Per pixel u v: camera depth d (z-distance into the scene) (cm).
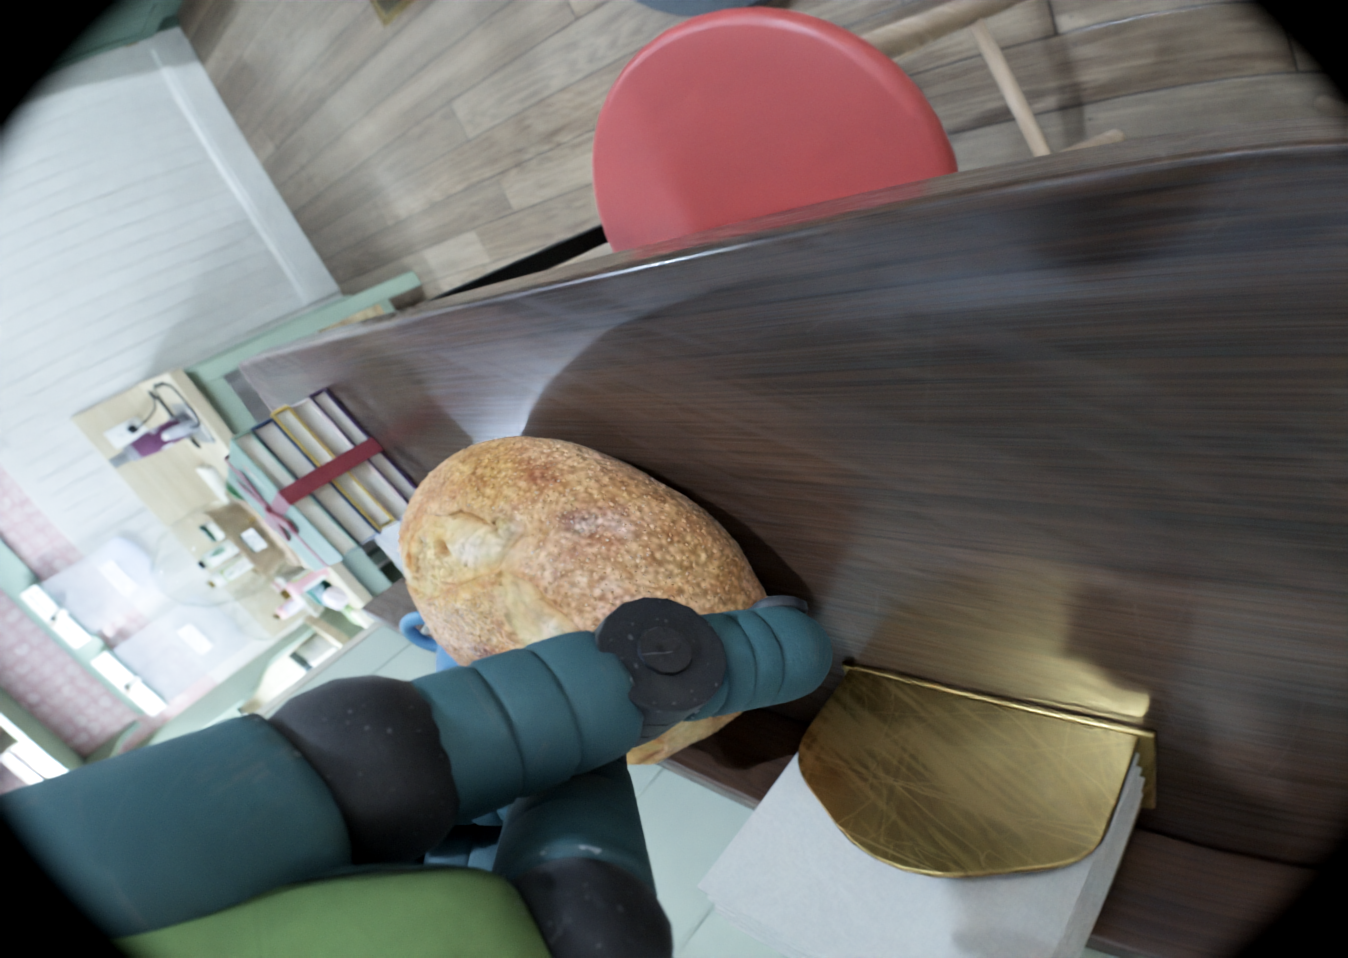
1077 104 83.9
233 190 219.5
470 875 5.3
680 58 46.1
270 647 239.9
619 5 111.8
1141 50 74.9
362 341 39.5
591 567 24.5
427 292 213.6
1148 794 24.1
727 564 26.1
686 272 21.4
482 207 170.3
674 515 26.0
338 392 47.7
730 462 26.5
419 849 6.0
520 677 7.2
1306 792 19.6
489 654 27.5
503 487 26.6
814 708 36.5
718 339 22.5
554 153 144.3
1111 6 73.4
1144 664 20.7
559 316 26.8
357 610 210.7
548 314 27.1
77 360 192.0
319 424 48.0
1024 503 19.6
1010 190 14.4
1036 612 22.2
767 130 46.6
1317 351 12.5
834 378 20.8
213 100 209.4
